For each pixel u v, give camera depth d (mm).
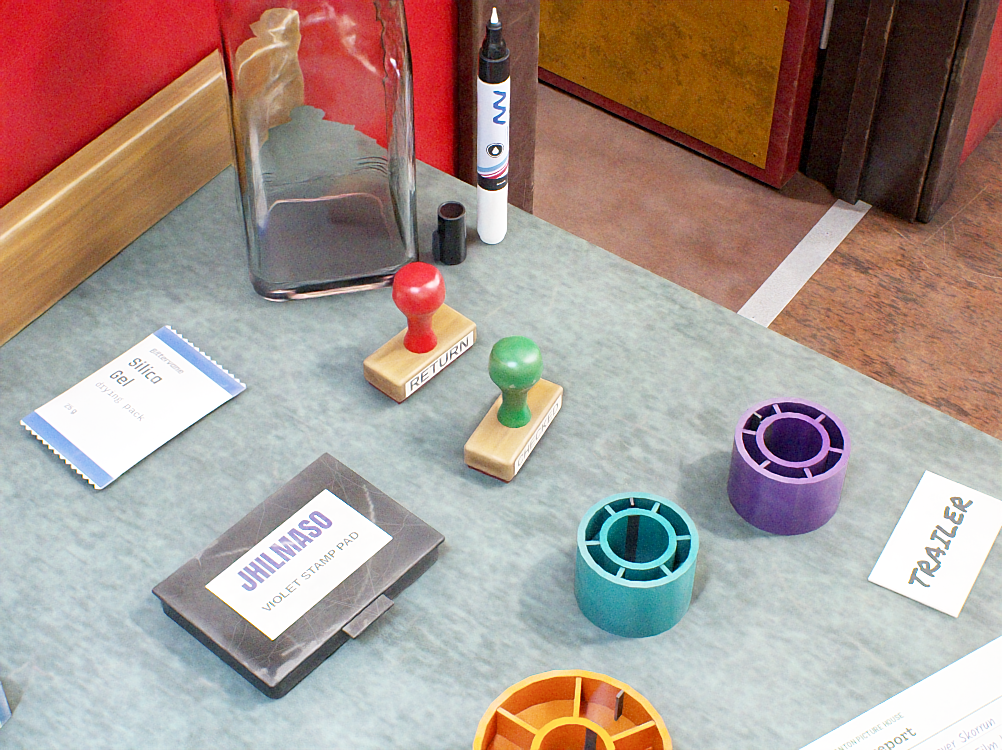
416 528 791
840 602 786
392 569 776
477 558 800
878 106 2212
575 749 716
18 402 858
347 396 863
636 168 2356
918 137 2204
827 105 2258
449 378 872
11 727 739
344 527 790
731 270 2230
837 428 809
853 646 771
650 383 871
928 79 2144
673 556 762
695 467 837
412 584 790
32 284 879
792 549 805
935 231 2283
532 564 798
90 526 809
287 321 896
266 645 749
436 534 789
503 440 825
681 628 776
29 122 855
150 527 809
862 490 829
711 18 2215
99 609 779
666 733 701
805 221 2292
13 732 738
